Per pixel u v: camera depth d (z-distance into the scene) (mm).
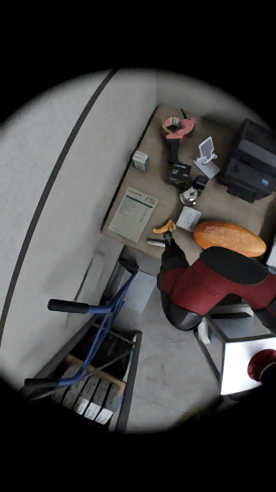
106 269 1238
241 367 737
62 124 298
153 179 698
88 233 658
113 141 521
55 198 387
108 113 418
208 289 269
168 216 691
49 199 368
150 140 698
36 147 270
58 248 495
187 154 679
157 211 696
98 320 1612
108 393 865
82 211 539
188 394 1503
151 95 611
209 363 993
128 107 499
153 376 1547
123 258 1511
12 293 370
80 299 929
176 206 686
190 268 306
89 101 329
